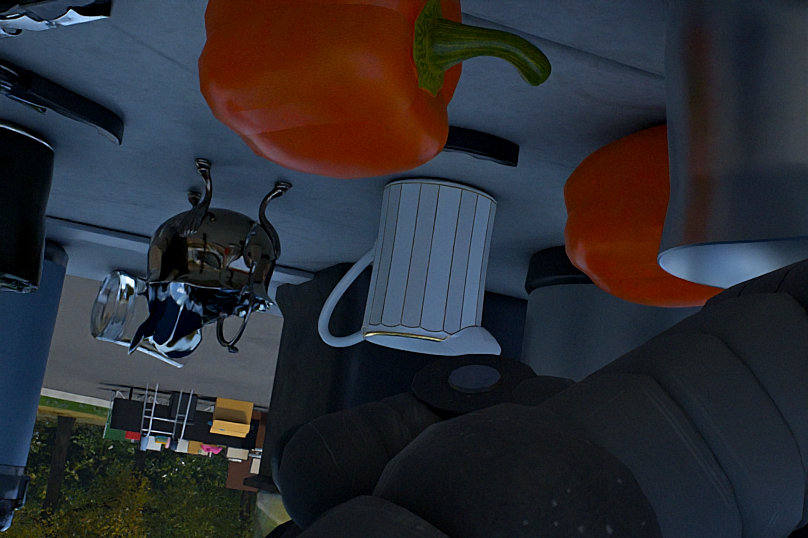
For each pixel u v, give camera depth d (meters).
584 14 0.387
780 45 0.296
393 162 0.338
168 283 0.730
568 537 0.069
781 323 0.084
